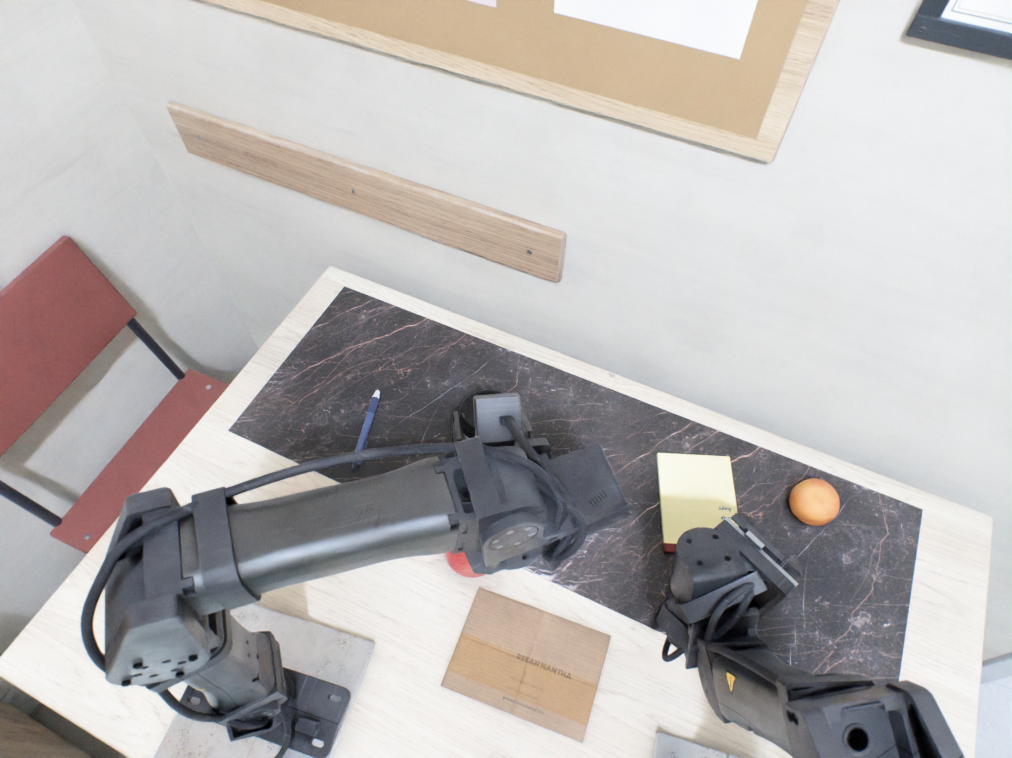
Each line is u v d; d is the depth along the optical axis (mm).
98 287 1146
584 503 519
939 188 646
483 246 986
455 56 754
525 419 681
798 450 968
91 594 400
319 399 1010
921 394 861
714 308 903
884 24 560
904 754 419
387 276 1196
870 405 917
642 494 928
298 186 1071
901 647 819
